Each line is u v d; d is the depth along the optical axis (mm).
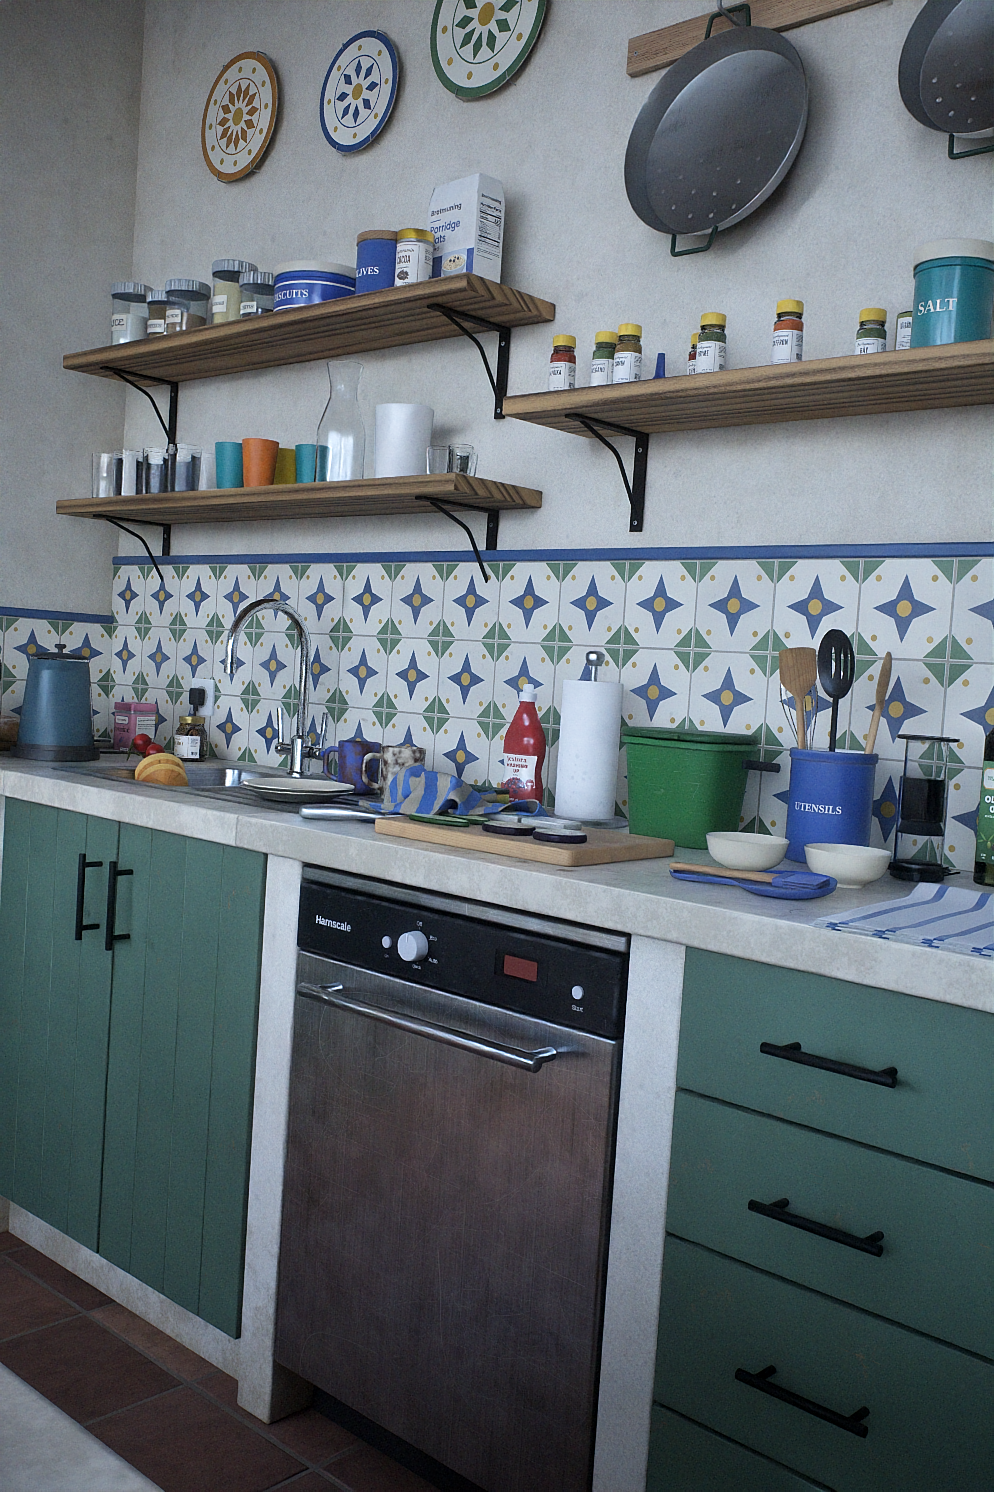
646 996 1613
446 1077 1833
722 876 1696
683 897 1571
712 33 2271
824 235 2152
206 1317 2189
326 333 2728
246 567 3126
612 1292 1646
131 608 3443
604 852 1809
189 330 2896
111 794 2336
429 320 2574
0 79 3179
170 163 3357
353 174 2902
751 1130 1510
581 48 2485
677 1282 1576
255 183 3129
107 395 3447
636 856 1866
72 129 3319
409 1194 1880
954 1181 1354
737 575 2243
